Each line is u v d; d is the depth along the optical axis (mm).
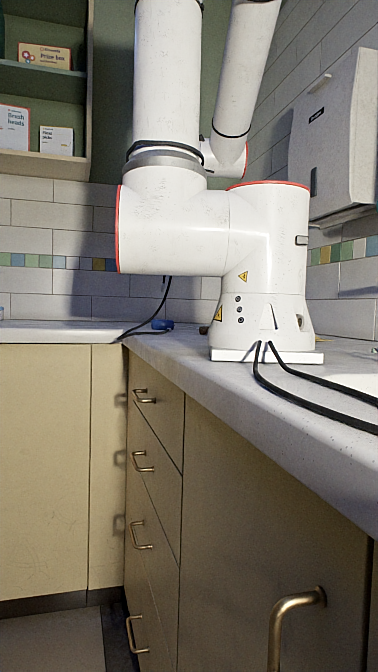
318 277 1256
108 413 1239
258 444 327
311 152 1084
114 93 1695
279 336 539
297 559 310
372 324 1029
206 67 1780
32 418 1185
